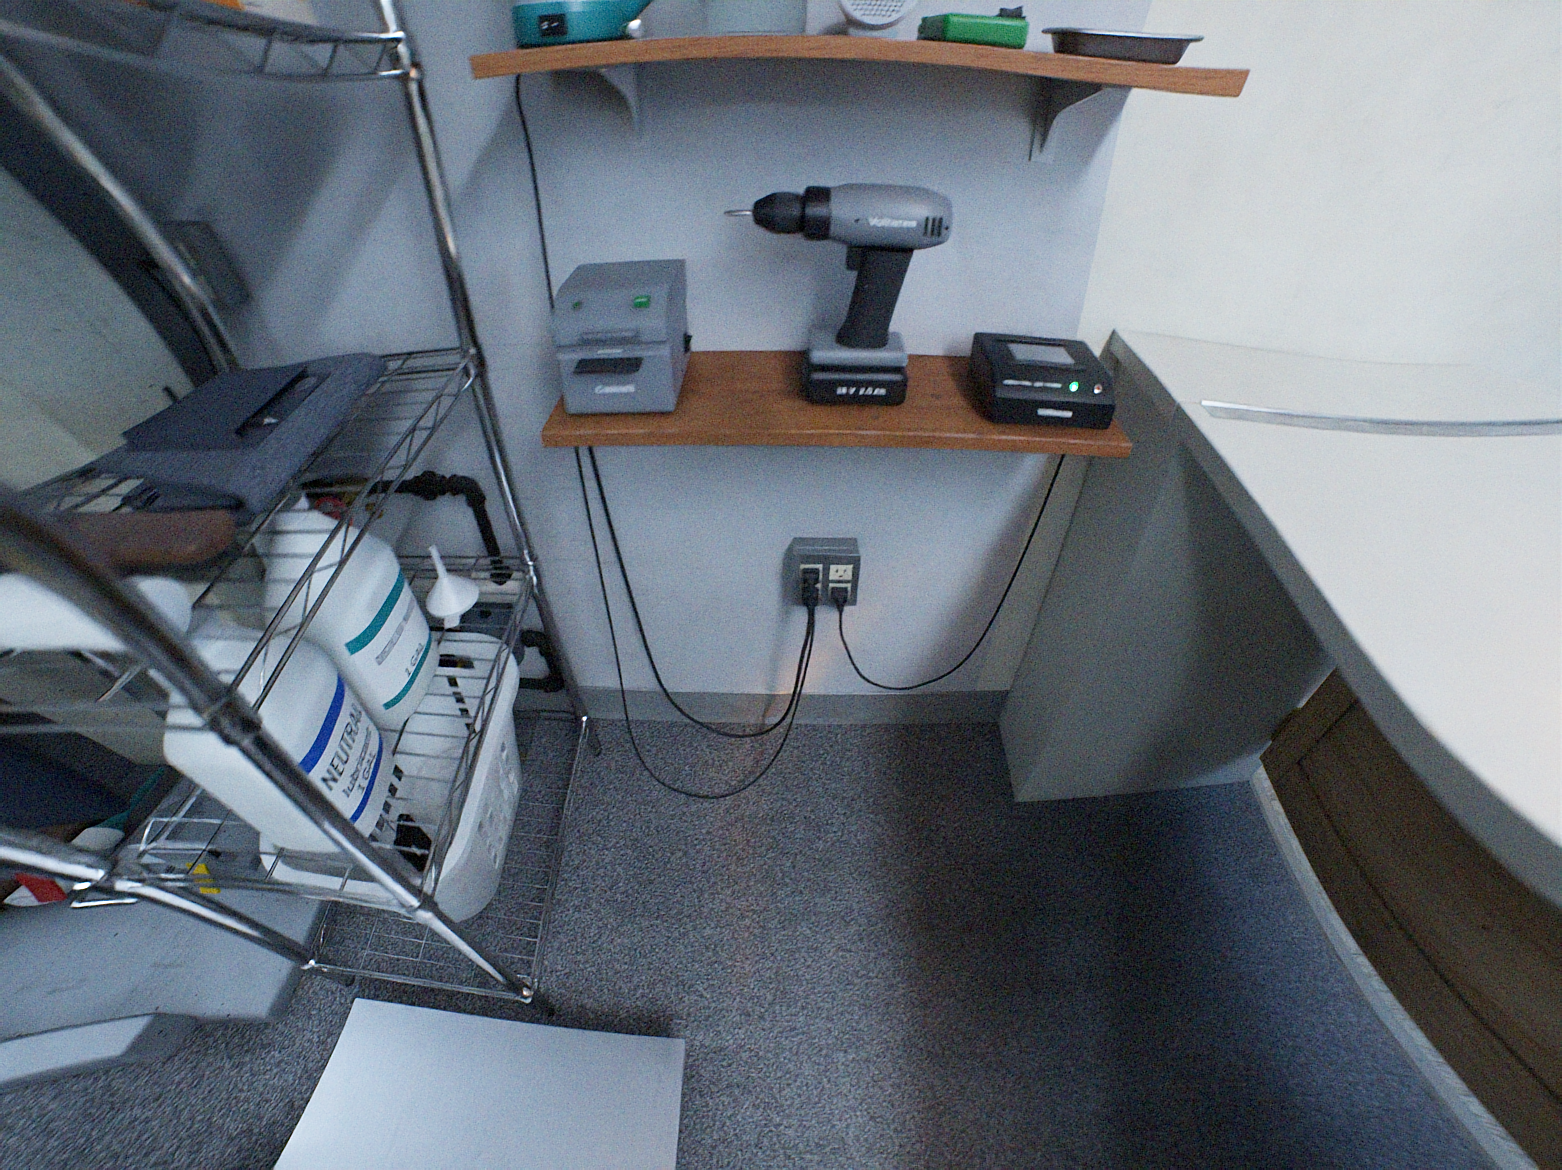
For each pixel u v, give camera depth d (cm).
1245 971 96.0
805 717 137.7
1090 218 71.4
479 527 98.9
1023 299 79.3
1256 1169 78.9
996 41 46.4
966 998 96.9
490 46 59.1
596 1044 84.5
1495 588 44.7
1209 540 79.2
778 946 104.6
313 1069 85.7
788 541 106.8
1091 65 45.0
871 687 131.4
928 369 81.6
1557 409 68.4
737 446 95.1
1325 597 44.2
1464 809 33.5
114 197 60.0
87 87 62.6
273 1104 83.1
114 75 61.7
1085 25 57.2
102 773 121.7
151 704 36.0
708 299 80.5
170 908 65.6
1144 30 57.2
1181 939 101.0
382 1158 73.2
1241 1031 89.6
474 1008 93.5
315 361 65.5
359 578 65.6
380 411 90.2
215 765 49.6
